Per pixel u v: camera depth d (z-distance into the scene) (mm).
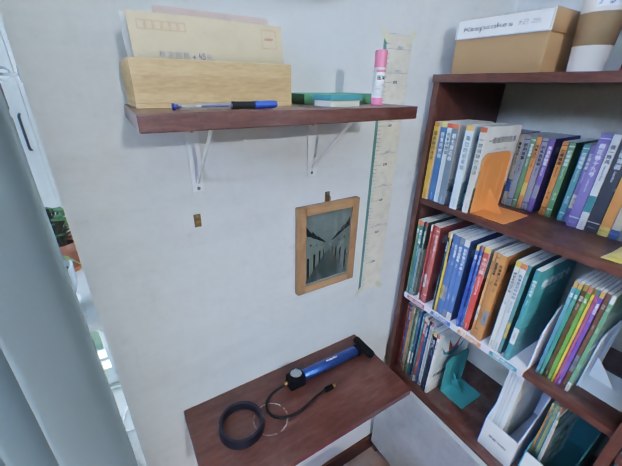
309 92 656
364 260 963
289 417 801
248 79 483
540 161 787
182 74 435
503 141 777
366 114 522
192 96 451
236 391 871
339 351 1006
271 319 859
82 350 591
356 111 510
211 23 450
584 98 792
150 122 370
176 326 717
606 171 673
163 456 843
